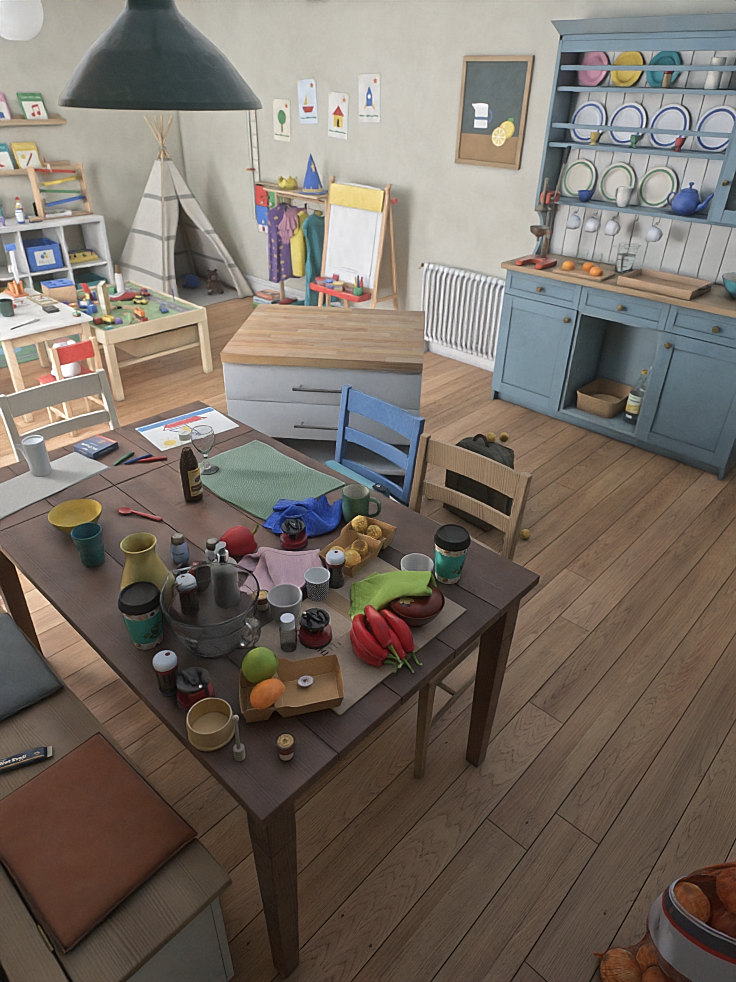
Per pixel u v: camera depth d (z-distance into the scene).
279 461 2.101
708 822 1.883
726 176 3.138
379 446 2.237
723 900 1.306
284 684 1.327
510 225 4.290
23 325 3.800
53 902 1.218
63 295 4.453
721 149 3.270
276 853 1.228
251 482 1.990
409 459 2.119
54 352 3.539
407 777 1.985
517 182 4.144
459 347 4.823
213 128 5.933
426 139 4.475
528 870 1.757
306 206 5.354
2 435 3.813
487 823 1.866
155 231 5.783
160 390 4.406
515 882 1.730
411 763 2.026
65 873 1.262
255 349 2.469
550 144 3.693
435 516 3.187
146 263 5.898
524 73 3.847
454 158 4.384
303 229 5.059
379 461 2.744
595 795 1.947
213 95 1.136
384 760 2.034
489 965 1.566
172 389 4.424
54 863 1.277
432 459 1.969
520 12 3.744
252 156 5.700
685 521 3.194
